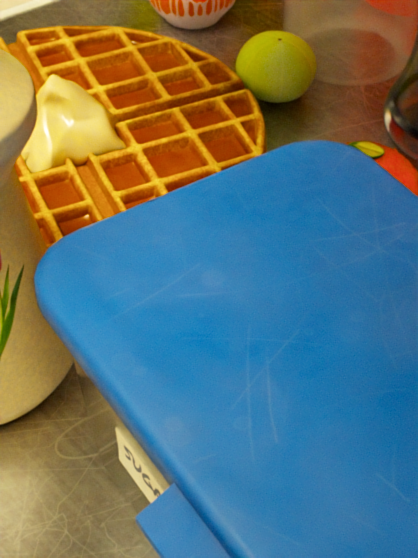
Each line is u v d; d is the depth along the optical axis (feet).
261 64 1.788
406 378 1.064
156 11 2.067
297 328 1.111
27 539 1.288
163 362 1.083
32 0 2.090
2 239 1.253
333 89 1.888
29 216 1.302
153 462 1.038
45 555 1.273
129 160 1.691
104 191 1.648
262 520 0.957
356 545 0.939
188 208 1.239
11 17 2.060
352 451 1.006
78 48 1.909
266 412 1.038
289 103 1.862
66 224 1.601
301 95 1.878
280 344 1.097
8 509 1.317
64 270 1.174
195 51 1.873
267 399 1.049
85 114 1.675
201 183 1.268
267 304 1.135
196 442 1.016
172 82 1.838
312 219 1.223
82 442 1.383
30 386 1.355
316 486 0.980
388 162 1.534
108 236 1.209
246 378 1.067
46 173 1.655
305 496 0.973
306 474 0.989
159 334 1.109
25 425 1.403
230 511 0.964
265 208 1.237
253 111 1.755
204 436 1.020
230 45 1.985
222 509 0.966
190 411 1.041
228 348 1.094
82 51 1.907
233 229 1.214
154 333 1.110
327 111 1.845
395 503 0.967
